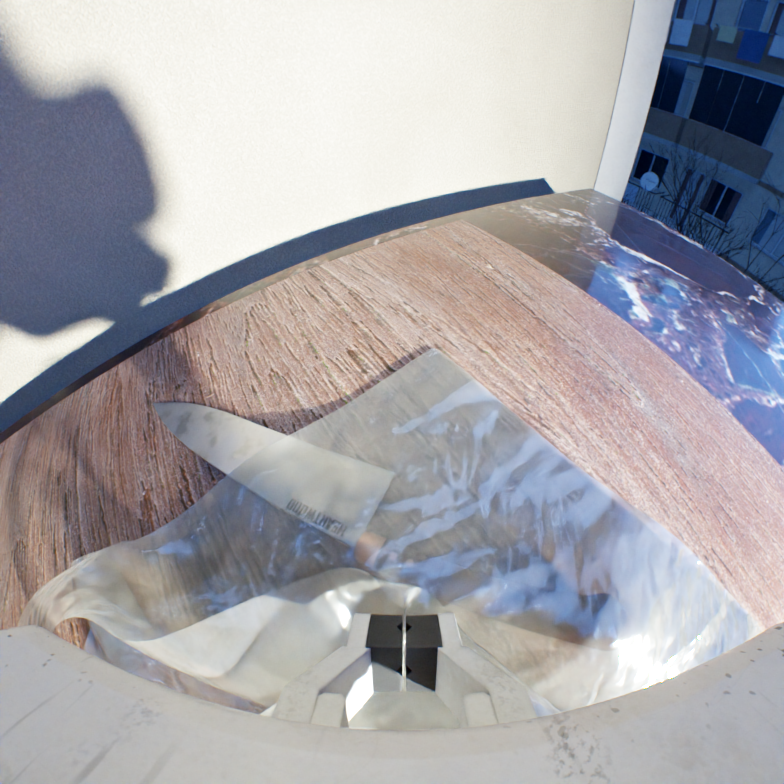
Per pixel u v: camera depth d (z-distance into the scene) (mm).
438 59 310
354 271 292
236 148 293
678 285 265
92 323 322
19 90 115
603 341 217
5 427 300
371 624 74
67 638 103
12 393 286
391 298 261
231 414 197
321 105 302
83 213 236
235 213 351
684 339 215
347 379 210
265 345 238
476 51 316
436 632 70
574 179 623
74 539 143
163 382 224
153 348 253
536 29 307
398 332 234
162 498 163
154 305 366
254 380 216
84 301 298
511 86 381
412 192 465
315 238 441
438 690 61
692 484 140
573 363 205
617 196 769
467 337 226
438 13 255
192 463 178
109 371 241
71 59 127
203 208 322
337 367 217
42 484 168
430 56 302
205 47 191
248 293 289
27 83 116
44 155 170
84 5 100
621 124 548
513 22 290
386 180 428
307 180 370
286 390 208
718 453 148
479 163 479
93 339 336
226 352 237
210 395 211
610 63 398
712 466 144
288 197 374
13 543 135
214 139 271
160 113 217
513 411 186
